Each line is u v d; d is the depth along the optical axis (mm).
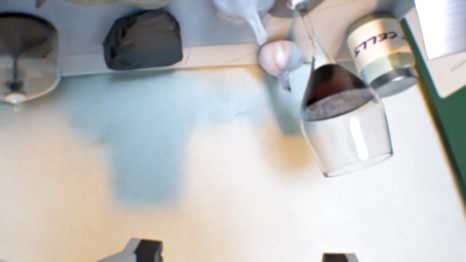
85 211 438
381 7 494
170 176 487
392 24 495
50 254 408
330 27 517
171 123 514
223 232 483
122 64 419
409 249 564
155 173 482
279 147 554
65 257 412
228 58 535
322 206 542
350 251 531
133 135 491
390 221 571
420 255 567
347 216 549
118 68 423
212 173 507
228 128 539
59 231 420
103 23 392
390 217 573
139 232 450
